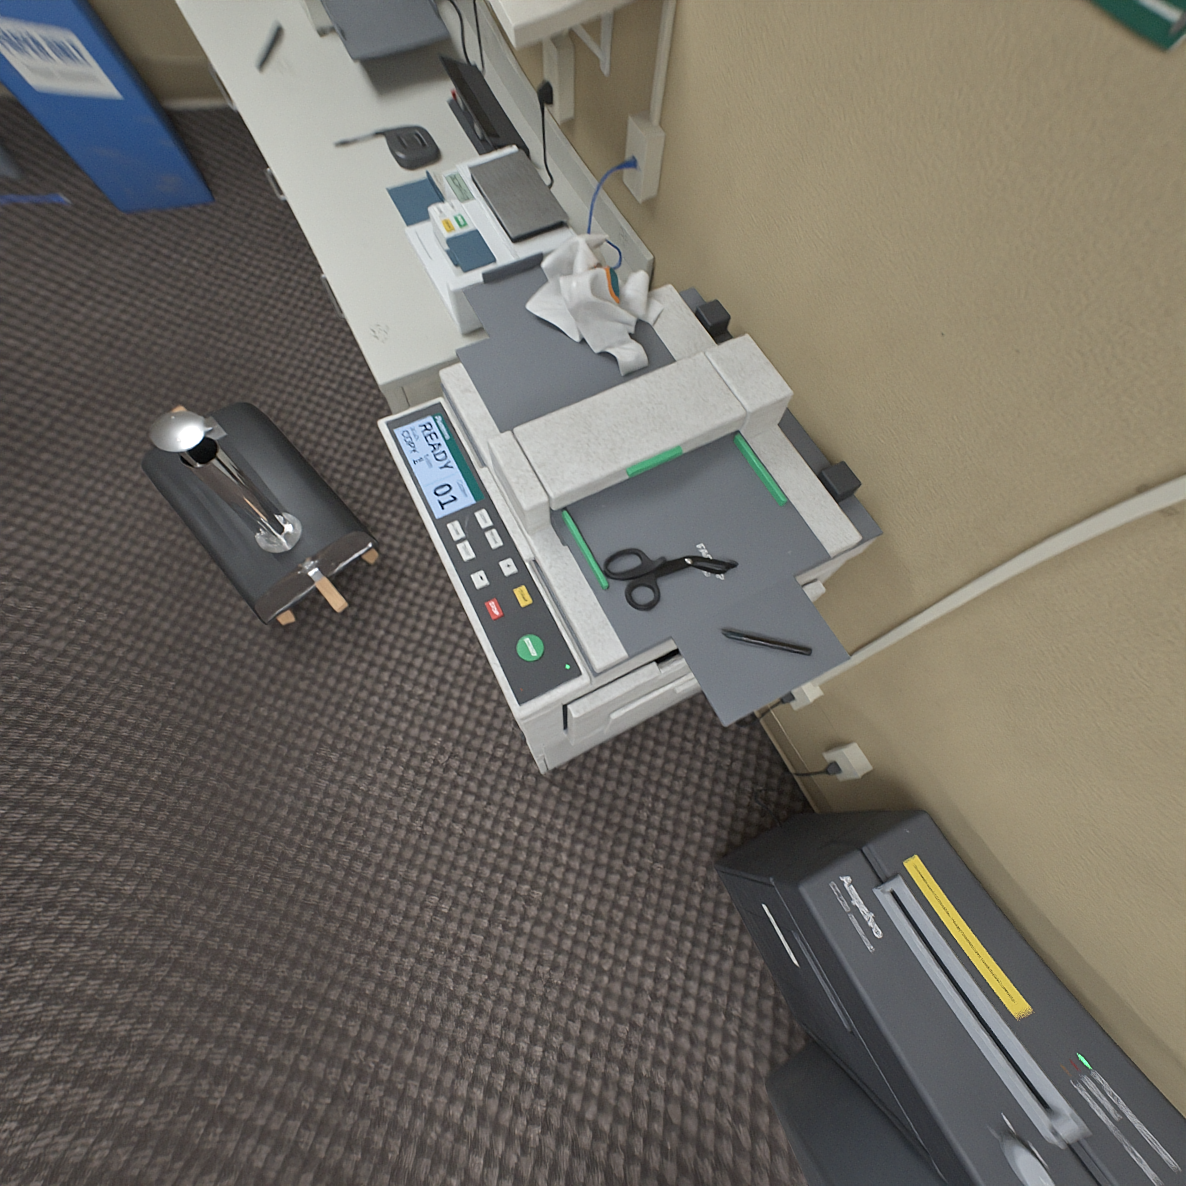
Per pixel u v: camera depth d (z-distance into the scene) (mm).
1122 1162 994
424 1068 1548
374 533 2099
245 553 1723
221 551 1738
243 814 1754
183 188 2603
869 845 1105
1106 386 653
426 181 1436
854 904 1067
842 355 937
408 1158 1503
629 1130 1517
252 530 1743
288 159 1490
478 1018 1581
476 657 1938
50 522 2092
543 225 1220
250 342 2404
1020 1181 975
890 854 1098
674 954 1639
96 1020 1605
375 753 1823
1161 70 588
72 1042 1597
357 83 1590
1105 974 1079
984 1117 989
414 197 1415
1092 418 672
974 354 746
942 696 1064
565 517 870
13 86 2357
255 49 1597
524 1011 1588
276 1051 1565
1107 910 994
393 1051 1559
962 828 1185
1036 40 635
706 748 1843
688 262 1207
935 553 936
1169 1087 1126
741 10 886
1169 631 712
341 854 1718
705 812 1775
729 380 925
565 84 1324
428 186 1430
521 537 925
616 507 895
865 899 1071
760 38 868
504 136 1438
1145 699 768
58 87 2367
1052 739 899
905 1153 1225
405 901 1676
